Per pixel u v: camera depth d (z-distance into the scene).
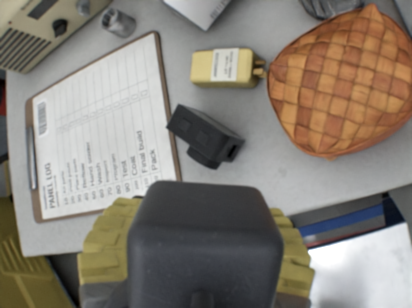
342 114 0.256
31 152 0.558
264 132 0.381
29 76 0.602
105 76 0.495
